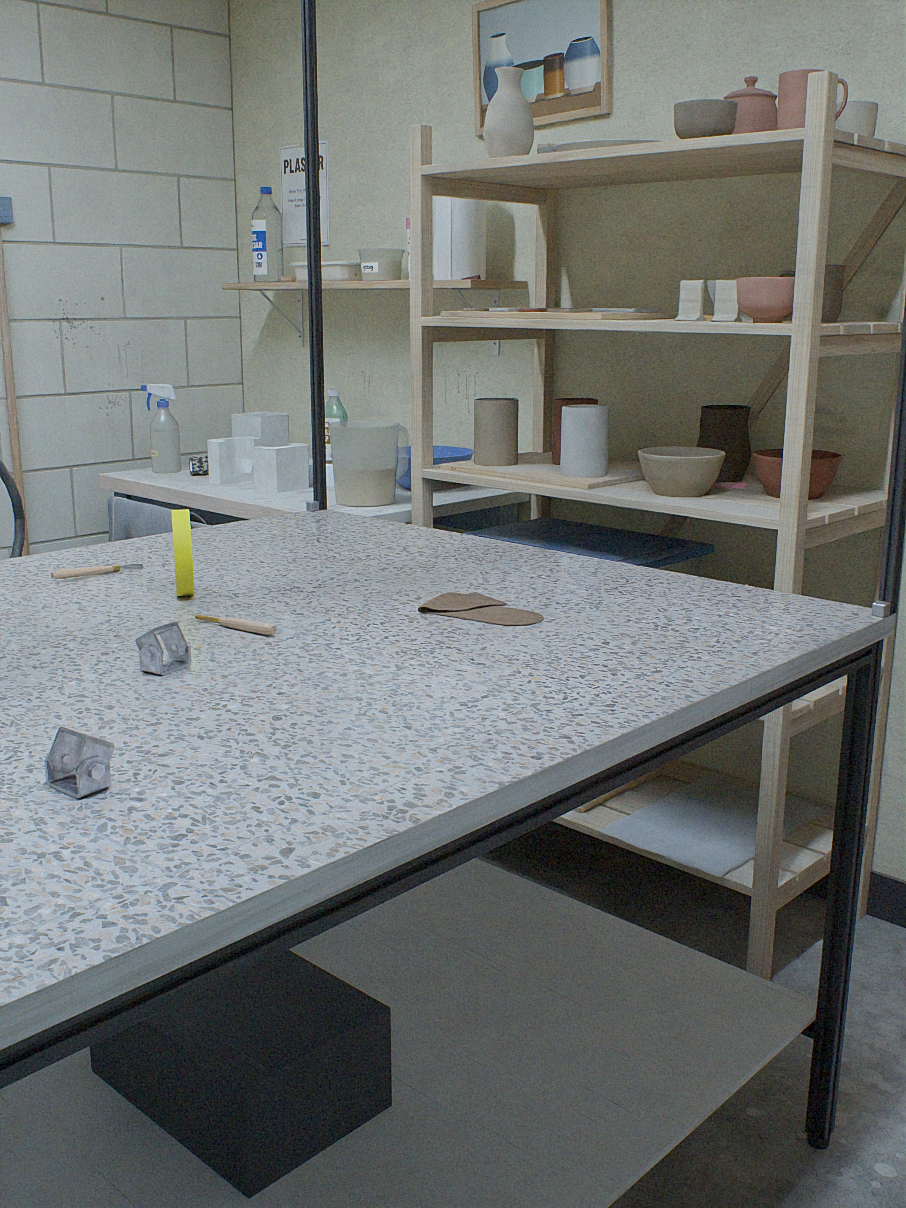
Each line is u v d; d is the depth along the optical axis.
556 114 2.678
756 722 2.622
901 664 2.364
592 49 2.590
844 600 2.424
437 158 2.968
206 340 3.558
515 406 2.515
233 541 2.069
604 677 1.332
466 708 1.230
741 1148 1.808
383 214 3.134
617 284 2.667
